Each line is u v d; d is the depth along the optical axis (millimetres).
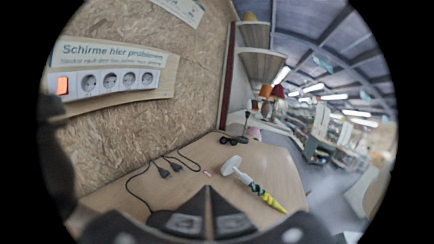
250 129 1737
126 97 112
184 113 381
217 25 273
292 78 2257
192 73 339
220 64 528
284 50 937
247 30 408
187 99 372
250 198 159
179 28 130
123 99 104
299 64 985
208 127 629
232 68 564
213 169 281
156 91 205
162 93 229
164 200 118
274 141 2424
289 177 201
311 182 482
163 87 224
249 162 330
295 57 901
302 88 2327
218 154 376
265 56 466
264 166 299
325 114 758
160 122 271
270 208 105
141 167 187
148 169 196
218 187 205
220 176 251
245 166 306
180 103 341
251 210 117
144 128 209
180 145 403
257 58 561
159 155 286
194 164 292
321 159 702
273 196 144
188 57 272
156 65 159
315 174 581
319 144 742
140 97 158
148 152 232
